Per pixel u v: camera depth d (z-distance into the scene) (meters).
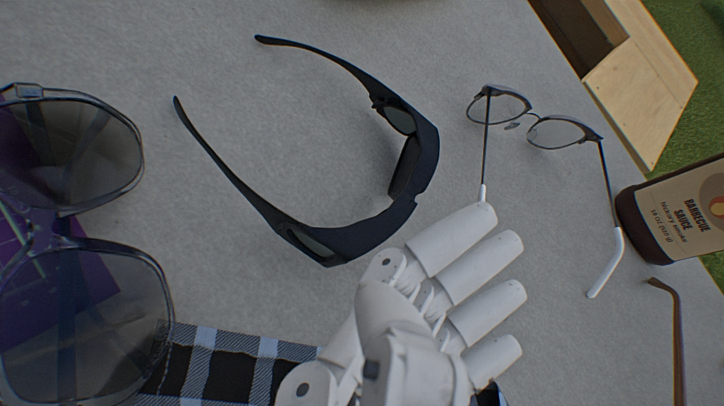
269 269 0.230
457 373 0.070
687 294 0.443
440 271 0.149
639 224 0.407
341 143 0.285
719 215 0.358
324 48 0.307
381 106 0.296
